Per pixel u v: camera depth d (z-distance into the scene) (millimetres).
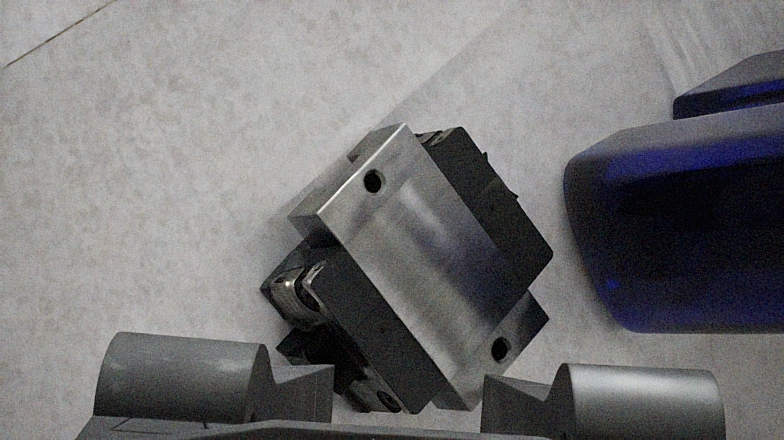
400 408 391
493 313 396
